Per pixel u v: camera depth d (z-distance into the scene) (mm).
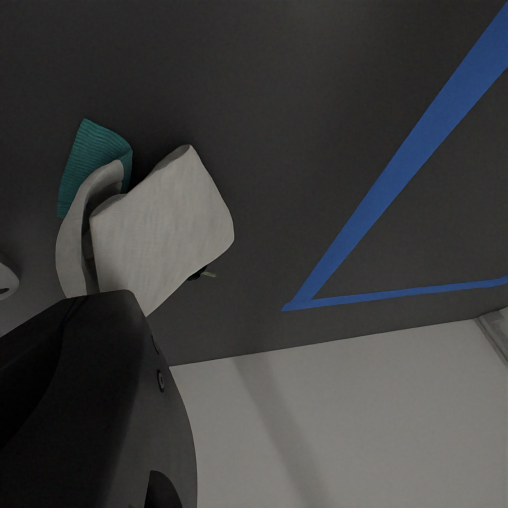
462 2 142
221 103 157
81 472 60
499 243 404
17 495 59
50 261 242
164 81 142
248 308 423
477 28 153
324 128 184
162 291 164
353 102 173
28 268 244
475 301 674
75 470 61
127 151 161
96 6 116
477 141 223
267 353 679
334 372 684
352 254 342
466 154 233
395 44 150
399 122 192
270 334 564
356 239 314
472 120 204
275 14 129
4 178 170
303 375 666
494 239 389
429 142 213
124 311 108
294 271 350
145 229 149
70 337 96
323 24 136
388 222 297
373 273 406
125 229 139
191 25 126
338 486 561
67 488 59
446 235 350
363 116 182
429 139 210
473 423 682
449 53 161
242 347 606
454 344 794
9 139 152
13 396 90
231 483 530
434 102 184
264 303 419
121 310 109
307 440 593
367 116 183
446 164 238
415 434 642
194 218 172
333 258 341
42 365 99
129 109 150
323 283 399
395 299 534
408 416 661
